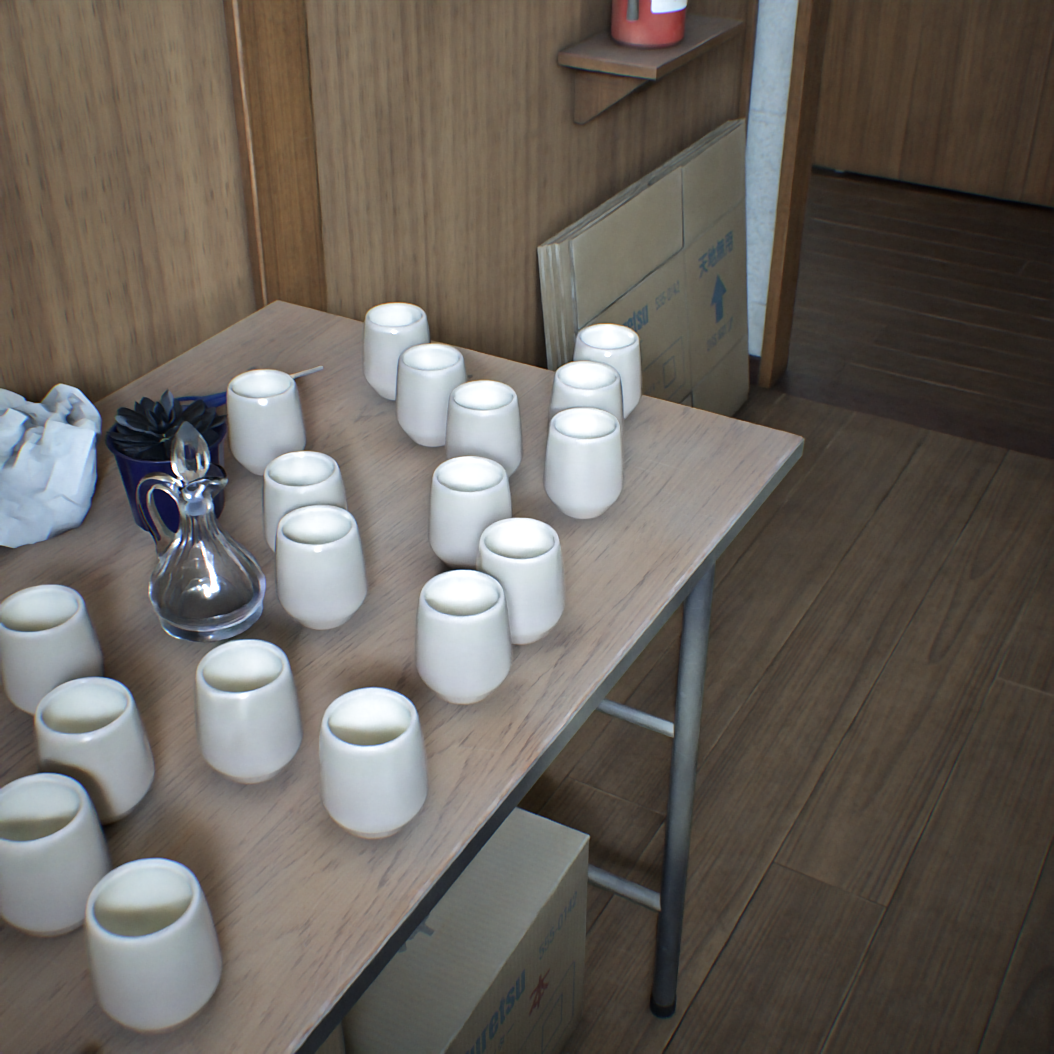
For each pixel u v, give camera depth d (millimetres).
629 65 2048
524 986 1465
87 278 1395
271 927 842
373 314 1385
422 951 1402
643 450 1323
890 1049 1666
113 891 772
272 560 1166
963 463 2813
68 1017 788
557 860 1504
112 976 737
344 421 1366
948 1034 1684
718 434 1349
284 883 871
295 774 953
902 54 4003
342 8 1628
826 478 2762
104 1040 775
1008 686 2230
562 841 1527
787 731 2137
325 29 1611
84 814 804
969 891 1873
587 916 1833
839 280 3580
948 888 1877
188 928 740
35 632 943
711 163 2637
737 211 2801
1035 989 1740
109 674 1041
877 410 2998
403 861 887
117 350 1460
